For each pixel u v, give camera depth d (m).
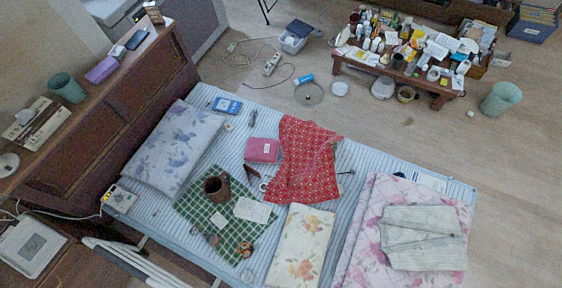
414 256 1.183
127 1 1.799
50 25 1.244
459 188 1.526
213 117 1.673
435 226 1.221
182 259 1.646
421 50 2.228
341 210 1.485
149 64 1.571
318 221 1.372
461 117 2.370
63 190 1.405
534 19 2.675
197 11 2.427
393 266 1.181
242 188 1.552
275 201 1.508
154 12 1.477
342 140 1.679
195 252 1.403
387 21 2.410
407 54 2.225
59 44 1.307
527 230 1.934
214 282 1.579
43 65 1.281
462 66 2.101
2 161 1.129
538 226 1.944
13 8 1.108
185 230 1.456
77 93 1.277
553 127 2.304
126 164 1.557
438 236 1.208
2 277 1.189
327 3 3.096
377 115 2.399
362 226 1.293
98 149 1.502
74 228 1.512
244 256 1.392
